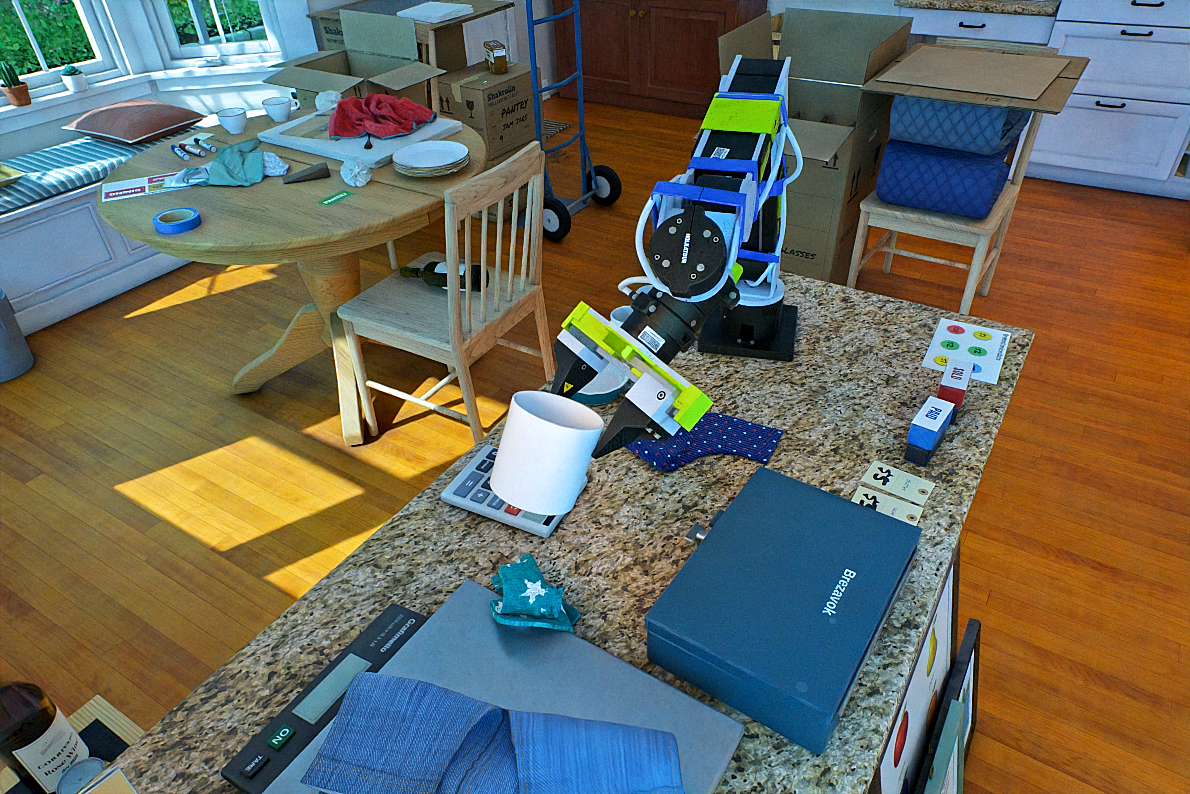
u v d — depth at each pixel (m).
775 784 0.680
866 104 2.548
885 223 2.696
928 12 3.780
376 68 3.332
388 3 3.751
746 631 0.724
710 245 0.635
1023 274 3.189
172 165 2.330
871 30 2.801
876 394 1.112
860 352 1.196
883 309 1.293
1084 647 1.816
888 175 2.587
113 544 2.172
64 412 2.661
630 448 1.021
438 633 0.766
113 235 3.231
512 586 0.759
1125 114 3.559
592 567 0.877
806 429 1.055
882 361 1.175
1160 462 2.294
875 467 0.991
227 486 2.341
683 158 4.352
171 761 0.717
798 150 0.865
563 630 0.760
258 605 1.986
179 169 2.302
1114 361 2.694
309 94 3.188
